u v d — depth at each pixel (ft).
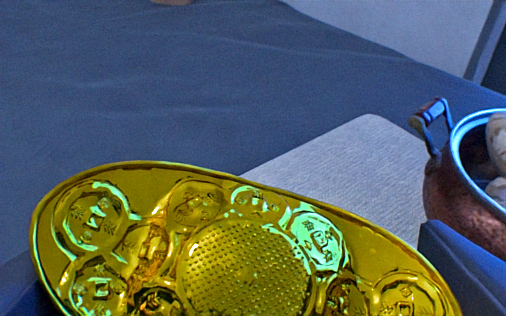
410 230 1.624
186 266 0.276
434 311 0.277
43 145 1.947
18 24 2.919
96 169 0.287
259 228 0.289
